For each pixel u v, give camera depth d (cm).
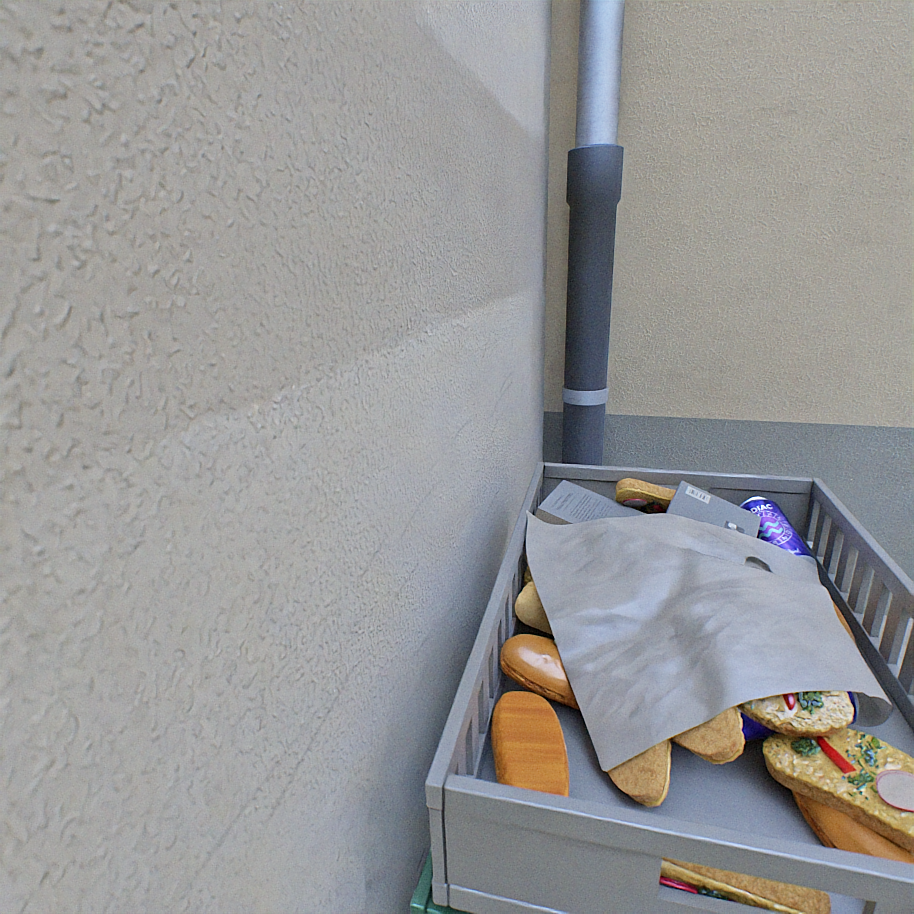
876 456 122.6
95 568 21.6
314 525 37.1
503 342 89.4
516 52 84.8
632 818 33.7
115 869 23.5
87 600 21.4
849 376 119.1
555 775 45.0
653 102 113.2
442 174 56.7
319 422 36.9
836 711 44.3
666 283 123.1
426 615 61.0
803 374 121.4
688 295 122.6
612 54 104.2
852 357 117.9
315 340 35.8
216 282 26.9
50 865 20.7
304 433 35.2
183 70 24.2
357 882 47.8
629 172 118.2
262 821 33.6
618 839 34.0
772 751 46.2
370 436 44.5
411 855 61.4
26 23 18.0
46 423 19.4
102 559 21.9
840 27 101.8
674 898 35.0
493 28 71.5
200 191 25.6
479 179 69.8
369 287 42.6
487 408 81.9
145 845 25.0
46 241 19.0
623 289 125.9
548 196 124.0
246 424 29.7
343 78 36.9
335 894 43.8
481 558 84.5
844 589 70.2
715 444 131.1
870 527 127.6
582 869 35.7
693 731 45.9
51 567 19.9
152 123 22.8
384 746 51.7
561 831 34.9
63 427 20.0
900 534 126.3
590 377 122.8
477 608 84.1
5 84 17.5
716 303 121.6
